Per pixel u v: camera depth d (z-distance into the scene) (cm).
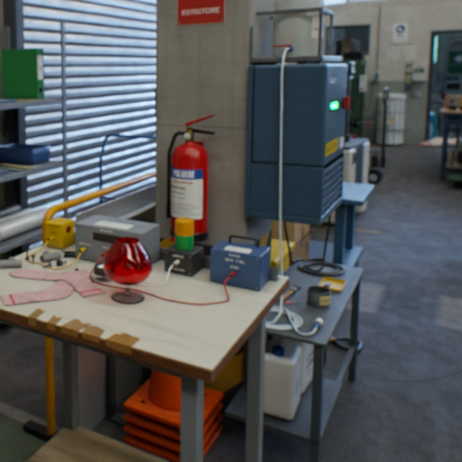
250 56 222.2
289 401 209.8
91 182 472.4
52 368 226.7
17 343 314.6
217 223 237.1
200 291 157.0
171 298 152.5
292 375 208.6
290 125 214.1
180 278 167.1
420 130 1076.6
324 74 205.6
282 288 160.2
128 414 228.0
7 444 228.6
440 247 466.9
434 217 559.2
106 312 144.4
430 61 1056.1
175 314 142.5
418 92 1068.1
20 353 303.3
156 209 252.7
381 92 1106.6
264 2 234.1
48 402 228.2
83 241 184.1
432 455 217.5
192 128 228.4
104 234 179.1
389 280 397.3
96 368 235.3
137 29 530.3
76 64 449.3
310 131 210.3
